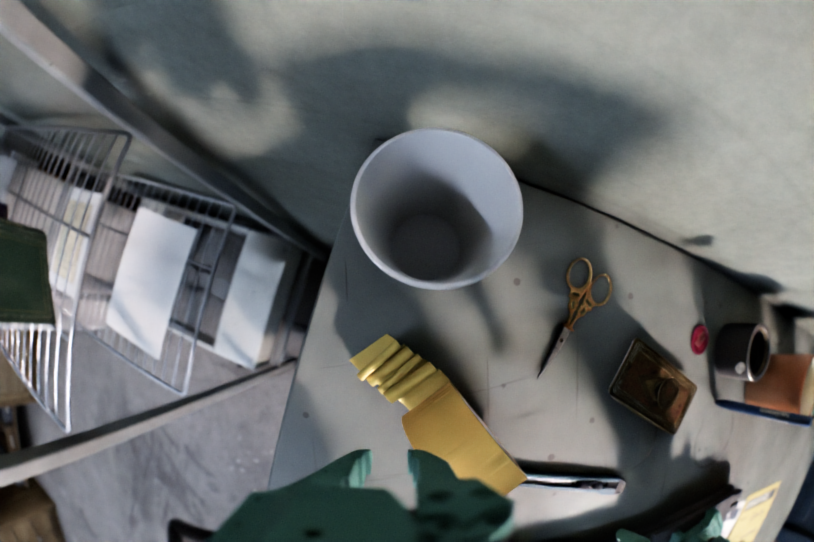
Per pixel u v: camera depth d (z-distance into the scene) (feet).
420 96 0.645
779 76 0.184
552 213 0.855
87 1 0.292
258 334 2.922
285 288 3.190
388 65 0.565
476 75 0.529
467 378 0.803
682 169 0.525
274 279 2.983
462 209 0.714
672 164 0.529
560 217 0.855
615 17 0.290
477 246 0.670
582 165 0.693
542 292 0.831
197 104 0.871
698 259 0.870
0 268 0.515
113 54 0.547
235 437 3.716
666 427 0.745
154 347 1.728
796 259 0.510
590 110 0.505
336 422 0.784
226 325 2.923
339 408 0.789
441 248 0.819
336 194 1.561
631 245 0.851
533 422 0.792
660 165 0.554
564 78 0.455
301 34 0.507
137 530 3.371
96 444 0.844
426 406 0.634
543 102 0.538
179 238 1.811
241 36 0.520
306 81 0.675
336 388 0.795
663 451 0.779
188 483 3.589
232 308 2.943
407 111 0.718
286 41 0.532
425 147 0.538
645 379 0.762
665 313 0.830
